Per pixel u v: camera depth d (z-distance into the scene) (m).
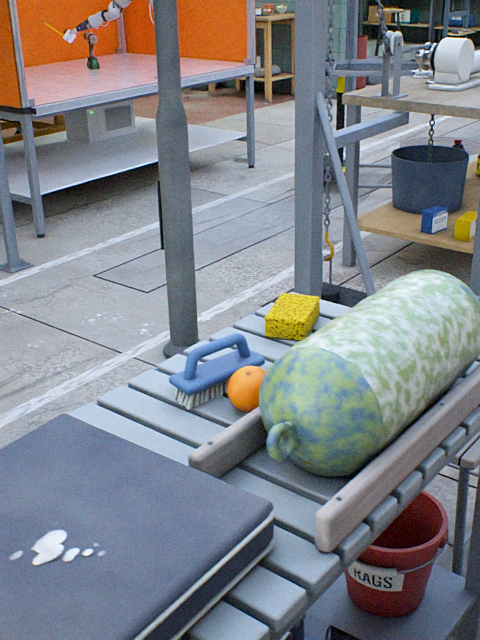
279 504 1.126
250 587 0.982
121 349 3.223
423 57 3.753
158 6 2.624
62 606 0.864
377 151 6.129
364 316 1.211
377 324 1.191
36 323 3.465
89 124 5.502
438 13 12.309
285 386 1.116
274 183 5.381
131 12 6.051
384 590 1.602
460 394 1.270
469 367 1.349
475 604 1.715
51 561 0.928
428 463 1.205
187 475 1.073
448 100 3.451
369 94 3.625
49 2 5.629
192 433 1.294
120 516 0.999
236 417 1.335
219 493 1.037
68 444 1.147
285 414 1.104
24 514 1.007
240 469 1.203
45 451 1.132
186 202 2.897
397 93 3.557
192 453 1.138
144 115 7.639
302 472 1.192
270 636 0.975
